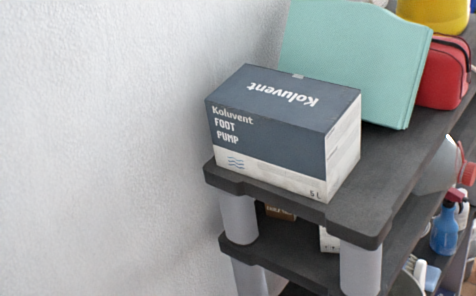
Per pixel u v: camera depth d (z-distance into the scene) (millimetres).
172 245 1237
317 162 996
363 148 1162
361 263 1052
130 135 1026
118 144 1007
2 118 803
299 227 1312
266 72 1124
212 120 1099
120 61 951
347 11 1180
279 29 1344
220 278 1454
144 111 1036
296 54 1247
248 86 1092
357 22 1169
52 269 960
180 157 1167
